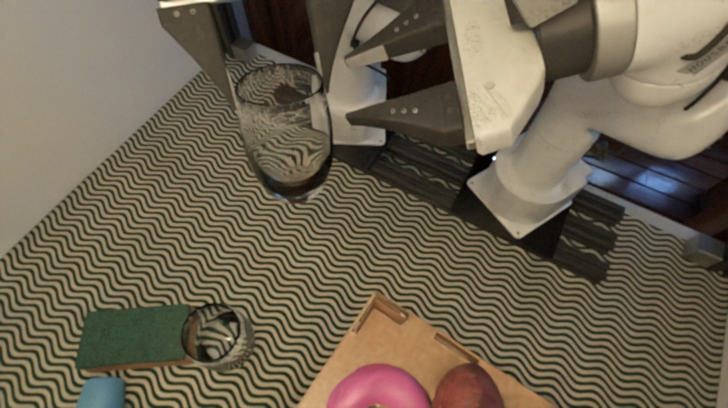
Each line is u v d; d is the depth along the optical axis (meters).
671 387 0.558
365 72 0.604
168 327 0.549
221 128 0.779
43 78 0.579
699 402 0.549
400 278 0.634
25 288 0.621
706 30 0.217
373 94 0.669
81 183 0.716
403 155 0.726
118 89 0.699
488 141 0.245
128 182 0.718
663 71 0.253
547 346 0.585
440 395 0.341
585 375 0.566
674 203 1.708
